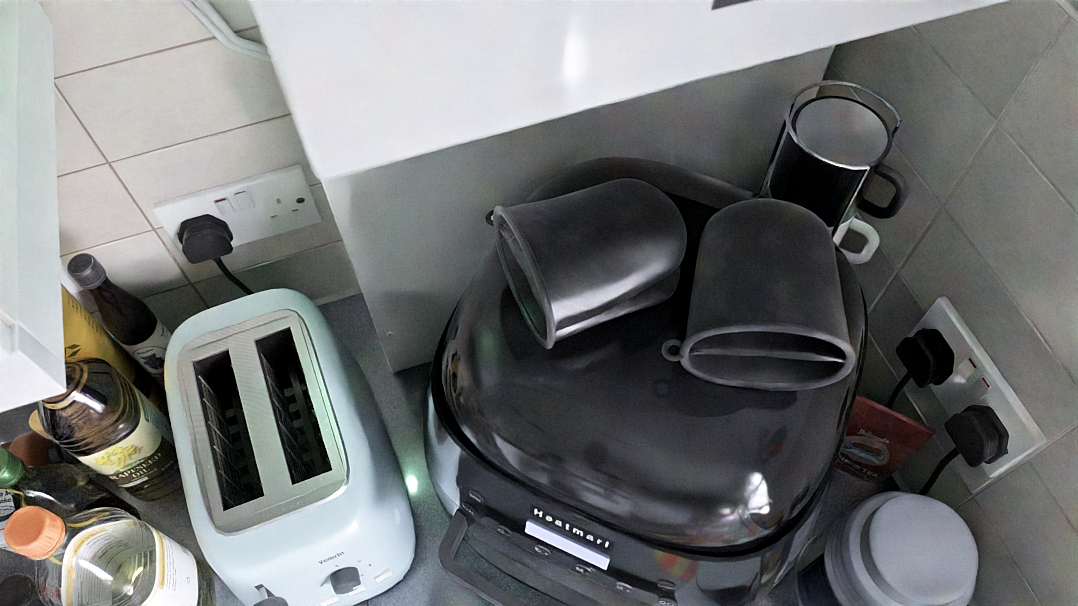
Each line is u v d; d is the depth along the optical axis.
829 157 0.728
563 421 0.495
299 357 0.711
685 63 0.364
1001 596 0.734
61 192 0.700
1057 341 0.582
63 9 0.565
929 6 0.389
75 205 0.718
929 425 0.772
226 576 0.627
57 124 0.642
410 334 0.861
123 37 0.600
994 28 0.552
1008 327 0.628
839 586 0.685
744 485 0.478
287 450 0.685
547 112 0.359
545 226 0.483
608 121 0.683
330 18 0.280
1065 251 0.551
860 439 0.785
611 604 0.602
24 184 0.439
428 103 0.330
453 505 0.613
